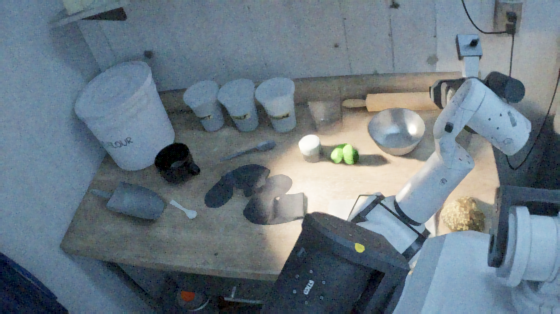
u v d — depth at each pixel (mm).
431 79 1218
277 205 1115
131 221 1205
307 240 401
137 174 1349
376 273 399
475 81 527
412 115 1159
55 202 1239
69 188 1311
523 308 287
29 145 1131
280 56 1306
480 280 340
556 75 1107
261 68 1356
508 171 1471
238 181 1214
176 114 1533
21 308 988
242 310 1615
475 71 631
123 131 1231
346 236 391
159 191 1267
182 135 1434
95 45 1396
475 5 1021
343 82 1302
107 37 1360
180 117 1513
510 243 254
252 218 1104
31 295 1065
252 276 1012
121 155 1307
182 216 1173
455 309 326
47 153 1211
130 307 1601
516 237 252
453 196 999
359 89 1309
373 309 387
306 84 1337
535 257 246
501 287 328
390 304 372
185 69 1417
